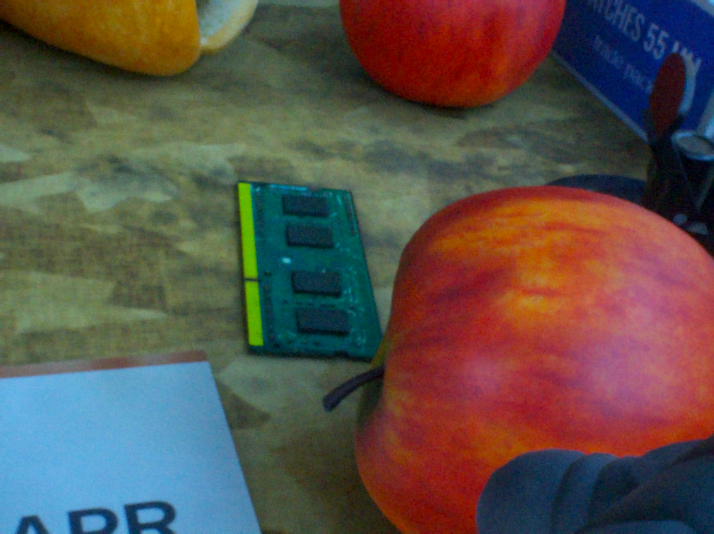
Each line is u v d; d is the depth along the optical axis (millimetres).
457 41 320
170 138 306
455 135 338
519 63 331
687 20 335
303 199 288
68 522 193
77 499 197
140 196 280
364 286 264
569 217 172
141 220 272
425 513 176
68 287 246
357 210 294
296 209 283
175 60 314
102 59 317
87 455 205
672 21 341
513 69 332
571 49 387
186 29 305
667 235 176
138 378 224
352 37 342
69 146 293
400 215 295
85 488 199
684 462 56
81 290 246
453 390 164
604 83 373
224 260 265
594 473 105
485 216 174
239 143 310
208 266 262
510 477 108
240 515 201
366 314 255
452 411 165
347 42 378
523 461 110
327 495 211
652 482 56
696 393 165
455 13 316
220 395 227
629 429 161
